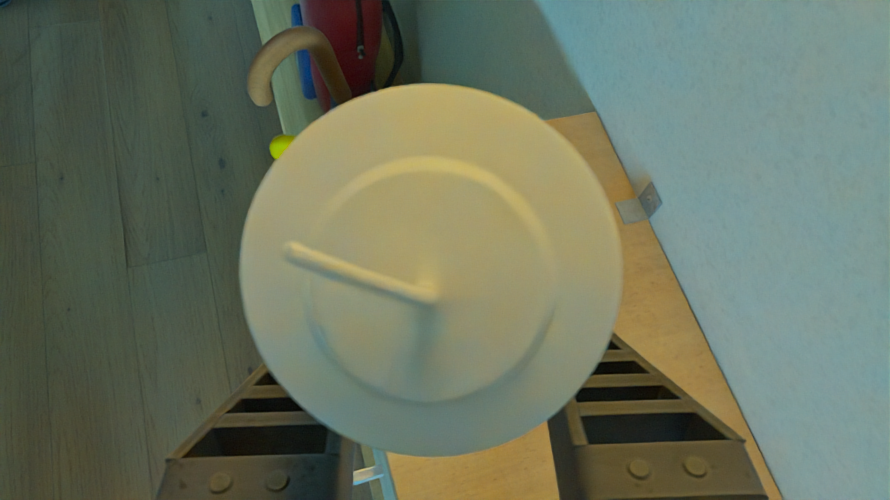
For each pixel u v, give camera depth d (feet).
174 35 5.726
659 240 2.022
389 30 4.937
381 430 0.329
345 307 0.302
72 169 5.043
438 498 1.614
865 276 1.328
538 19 2.499
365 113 0.302
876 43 1.199
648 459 0.429
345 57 3.805
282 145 2.887
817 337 1.486
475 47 3.227
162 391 4.390
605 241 0.308
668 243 1.978
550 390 0.321
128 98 5.384
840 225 1.360
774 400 1.670
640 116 1.979
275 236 0.311
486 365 0.306
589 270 0.308
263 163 5.254
